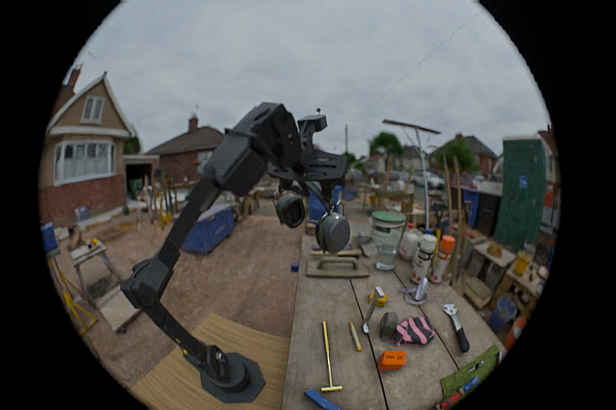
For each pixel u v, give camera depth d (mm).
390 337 287
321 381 190
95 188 2315
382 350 252
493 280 656
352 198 6477
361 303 461
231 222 2893
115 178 3531
